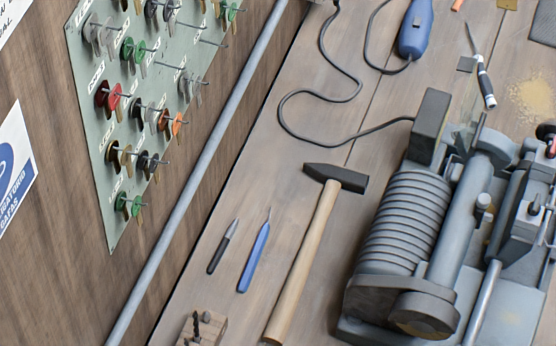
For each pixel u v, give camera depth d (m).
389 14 2.057
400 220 1.654
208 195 1.805
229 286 1.773
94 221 1.343
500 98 1.937
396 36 2.029
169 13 1.289
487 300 1.653
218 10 1.456
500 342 1.638
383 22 2.047
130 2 1.242
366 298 1.613
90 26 1.144
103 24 1.133
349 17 2.059
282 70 2.002
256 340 1.717
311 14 2.068
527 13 2.037
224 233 1.828
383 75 1.981
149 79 1.374
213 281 1.780
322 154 1.900
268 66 1.923
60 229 1.248
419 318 1.520
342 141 1.903
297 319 1.732
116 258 1.463
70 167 1.223
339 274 1.771
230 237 1.814
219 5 1.542
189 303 1.761
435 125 1.775
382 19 2.051
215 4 1.441
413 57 1.979
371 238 1.661
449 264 1.571
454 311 1.516
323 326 1.722
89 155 1.263
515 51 1.991
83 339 1.435
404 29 1.985
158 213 1.578
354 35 2.035
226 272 1.788
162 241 1.595
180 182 1.634
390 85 1.969
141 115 1.385
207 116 1.663
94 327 1.463
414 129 1.774
